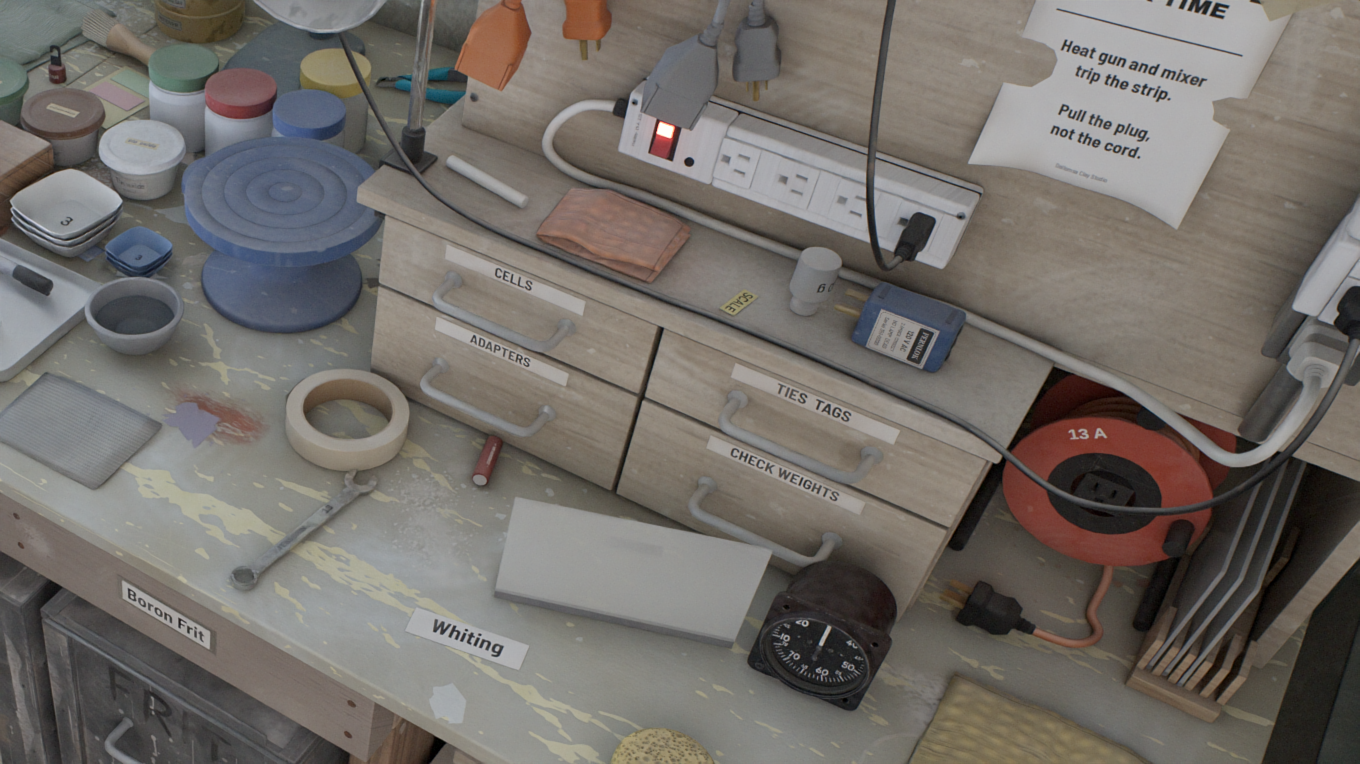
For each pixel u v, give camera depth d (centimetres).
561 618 115.2
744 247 113.5
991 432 100.1
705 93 102.2
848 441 106.5
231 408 130.9
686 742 104.2
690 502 115.2
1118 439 107.7
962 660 112.4
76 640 135.1
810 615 105.3
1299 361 88.5
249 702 127.6
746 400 109.5
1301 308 86.2
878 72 91.3
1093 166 96.2
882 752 106.9
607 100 112.8
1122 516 111.4
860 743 107.5
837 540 112.3
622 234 112.7
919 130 101.9
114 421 129.4
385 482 124.9
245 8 176.8
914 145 102.8
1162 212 94.7
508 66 108.2
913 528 107.9
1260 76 88.0
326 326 138.3
